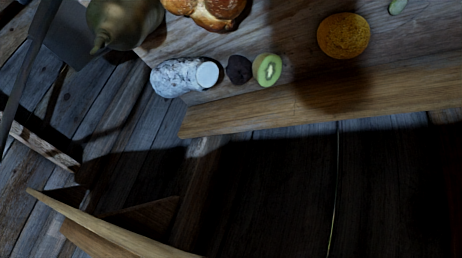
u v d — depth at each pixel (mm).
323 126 378
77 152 1048
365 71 252
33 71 933
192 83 394
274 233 355
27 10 908
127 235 224
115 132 1070
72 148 1035
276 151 438
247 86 425
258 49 341
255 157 472
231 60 362
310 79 330
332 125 363
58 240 882
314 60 301
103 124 1042
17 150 887
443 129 197
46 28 464
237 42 349
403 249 190
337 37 224
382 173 256
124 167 874
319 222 305
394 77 211
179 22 365
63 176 1003
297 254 306
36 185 928
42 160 949
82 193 771
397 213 216
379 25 197
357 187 280
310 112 304
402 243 194
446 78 152
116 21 309
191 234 452
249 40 334
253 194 430
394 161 247
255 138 498
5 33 853
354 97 253
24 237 880
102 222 270
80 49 720
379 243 219
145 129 918
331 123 367
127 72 1236
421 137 222
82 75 1075
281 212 366
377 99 224
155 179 695
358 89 252
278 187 395
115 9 298
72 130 1038
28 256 872
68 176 1013
